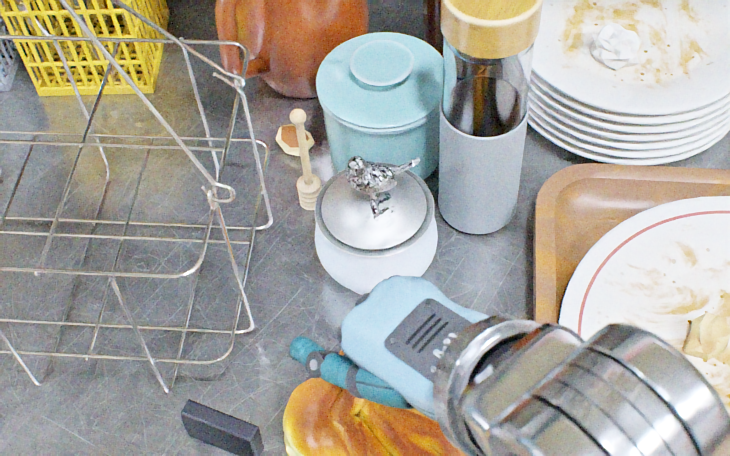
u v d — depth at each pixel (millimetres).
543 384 350
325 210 712
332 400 657
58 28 948
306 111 876
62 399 714
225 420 655
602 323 686
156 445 688
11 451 691
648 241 724
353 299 754
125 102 894
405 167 687
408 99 753
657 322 696
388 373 453
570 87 765
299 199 806
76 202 825
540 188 811
